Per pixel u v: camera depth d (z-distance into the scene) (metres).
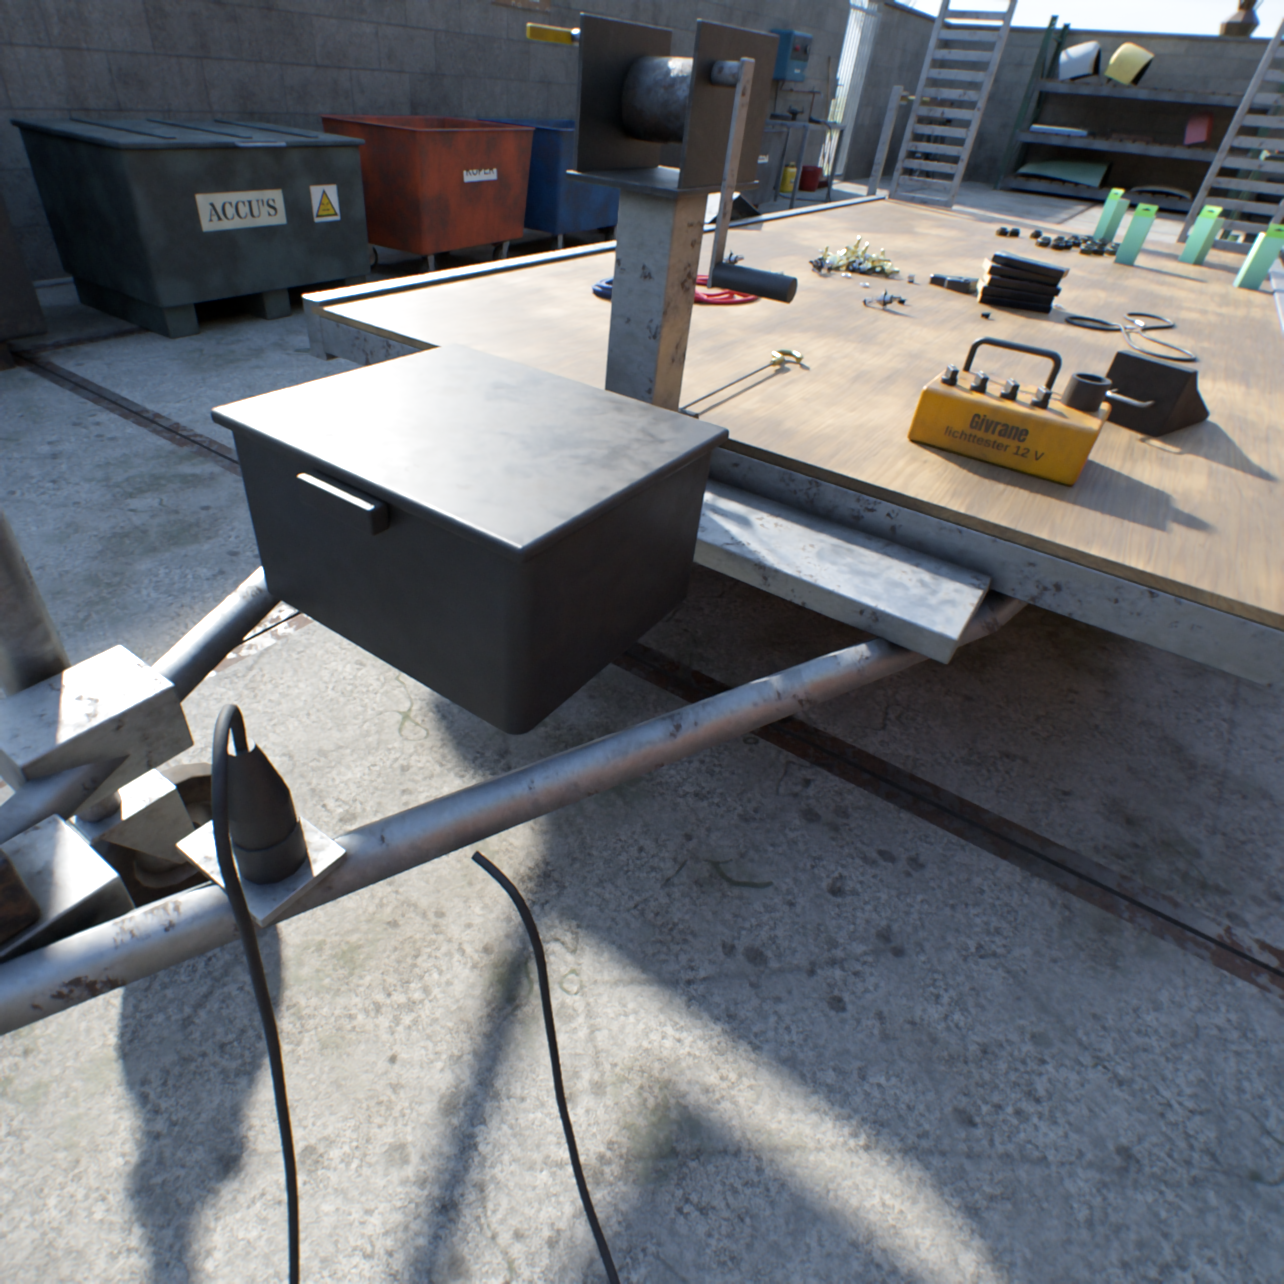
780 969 1.003
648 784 1.248
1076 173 10.549
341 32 4.060
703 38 0.734
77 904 0.567
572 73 5.535
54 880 0.580
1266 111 9.924
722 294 1.833
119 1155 0.783
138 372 2.577
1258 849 1.235
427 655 0.748
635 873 1.107
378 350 1.473
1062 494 1.043
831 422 1.203
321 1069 0.863
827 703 1.448
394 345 1.441
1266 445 1.272
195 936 0.573
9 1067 0.840
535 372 0.930
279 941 0.982
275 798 0.551
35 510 1.800
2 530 0.659
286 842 0.572
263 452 0.754
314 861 0.605
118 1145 0.790
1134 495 1.059
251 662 1.418
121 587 1.577
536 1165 0.804
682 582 0.911
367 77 4.277
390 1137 0.814
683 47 6.455
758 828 1.191
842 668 0.886
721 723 0.803
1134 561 0.900
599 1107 0.853
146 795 0.891
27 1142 0.786
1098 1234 0.793
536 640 0.674
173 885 0.986
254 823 0.546
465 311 1.573
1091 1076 0.923
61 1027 0.878
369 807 1.167
